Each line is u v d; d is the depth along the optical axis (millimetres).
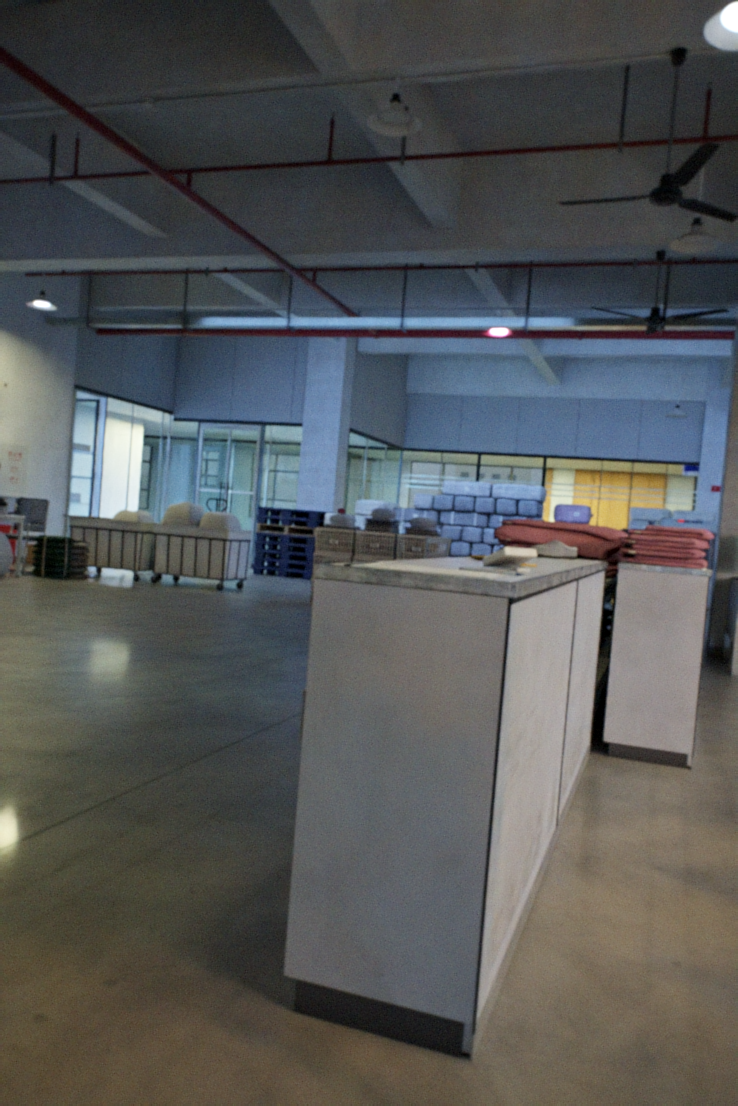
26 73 5764
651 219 8470
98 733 3784
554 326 10768
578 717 3374
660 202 5561
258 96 6587
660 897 2498
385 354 17472
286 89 6415
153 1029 1676
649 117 7987
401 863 1693
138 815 2822
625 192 8544
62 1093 1476
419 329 12518
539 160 8806
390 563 2060
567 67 5843
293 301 13013
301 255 9694
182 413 16611
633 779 3728
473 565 2345
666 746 4004
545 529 4798
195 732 3931
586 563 3498
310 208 9603
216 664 5722
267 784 3254
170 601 9360
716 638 8267
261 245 9067
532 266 9665
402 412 18875
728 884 2637
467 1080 1596
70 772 3212
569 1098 1569
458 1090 1566
